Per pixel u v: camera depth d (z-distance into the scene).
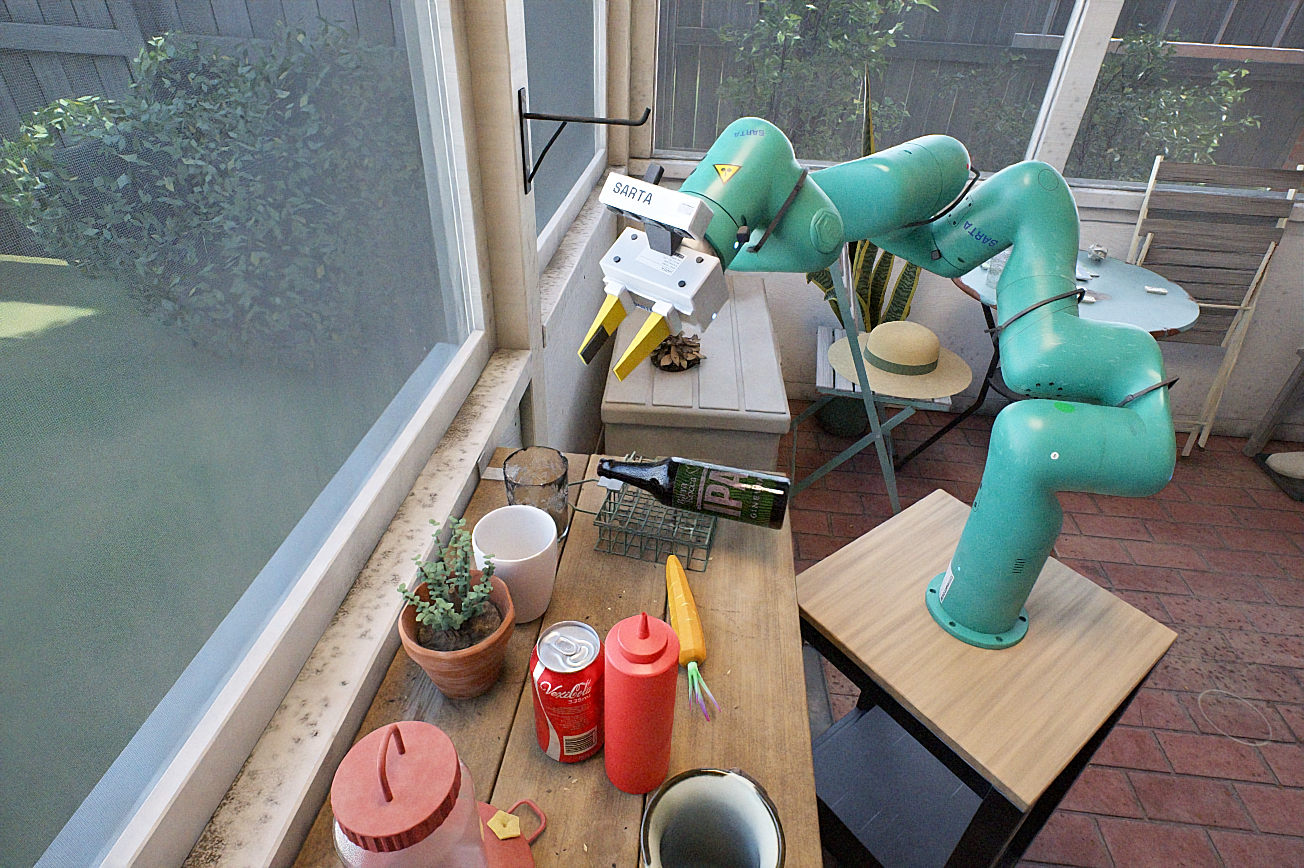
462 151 0.923
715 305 0.591
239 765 0.548
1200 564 2.000
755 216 0.608
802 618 0.912
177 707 0.530
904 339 1.849
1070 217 0.807
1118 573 1.953
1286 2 3.776
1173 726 1.564
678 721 0.636
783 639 0.717
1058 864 1.313
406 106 0.825
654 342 0.579
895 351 1.845
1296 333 2.336
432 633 0.622
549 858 0.536
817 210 0.634
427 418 0.869
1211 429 2.557
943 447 2.418
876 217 0.743
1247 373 2.430
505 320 1.114
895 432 2.482
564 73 1.617
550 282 1.368
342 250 0.710
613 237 2.182
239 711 0.542
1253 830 1.383
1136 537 2.081
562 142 1.659
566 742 0.574
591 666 0.543
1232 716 1.592
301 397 0.659
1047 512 0.758
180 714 0.534
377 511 0.751
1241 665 1.712
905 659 0.843
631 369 0.575
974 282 1.788
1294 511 2.222
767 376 1.727
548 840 0.546
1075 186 2.155
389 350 0.836
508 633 0.611
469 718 0.629
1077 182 2.169
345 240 0.714
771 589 0.773
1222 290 2.181
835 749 1.211
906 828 1.106
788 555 0.818
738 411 1.600
